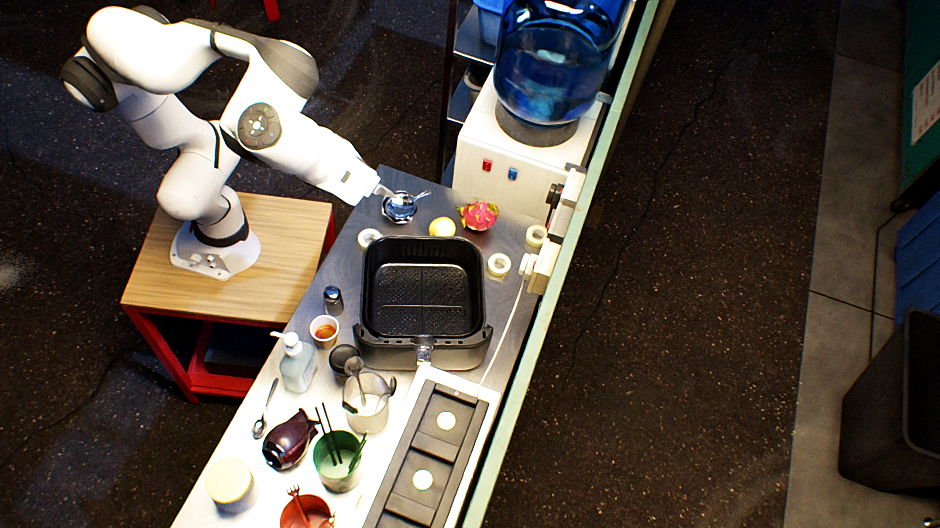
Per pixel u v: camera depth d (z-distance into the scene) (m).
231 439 1.441
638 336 2.608
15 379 2.326
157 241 1.818
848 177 3.122
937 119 2.796
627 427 2.415
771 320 2.694
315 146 1.001
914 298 2.565
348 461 1.432
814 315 2.722
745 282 2.777
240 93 1.025
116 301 2.506
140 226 2.678
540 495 2.270
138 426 2.279
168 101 1.385
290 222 1.884
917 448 1.931
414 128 3.059
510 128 1.749
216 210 1.558
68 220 2.666
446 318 1.628
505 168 1.786
